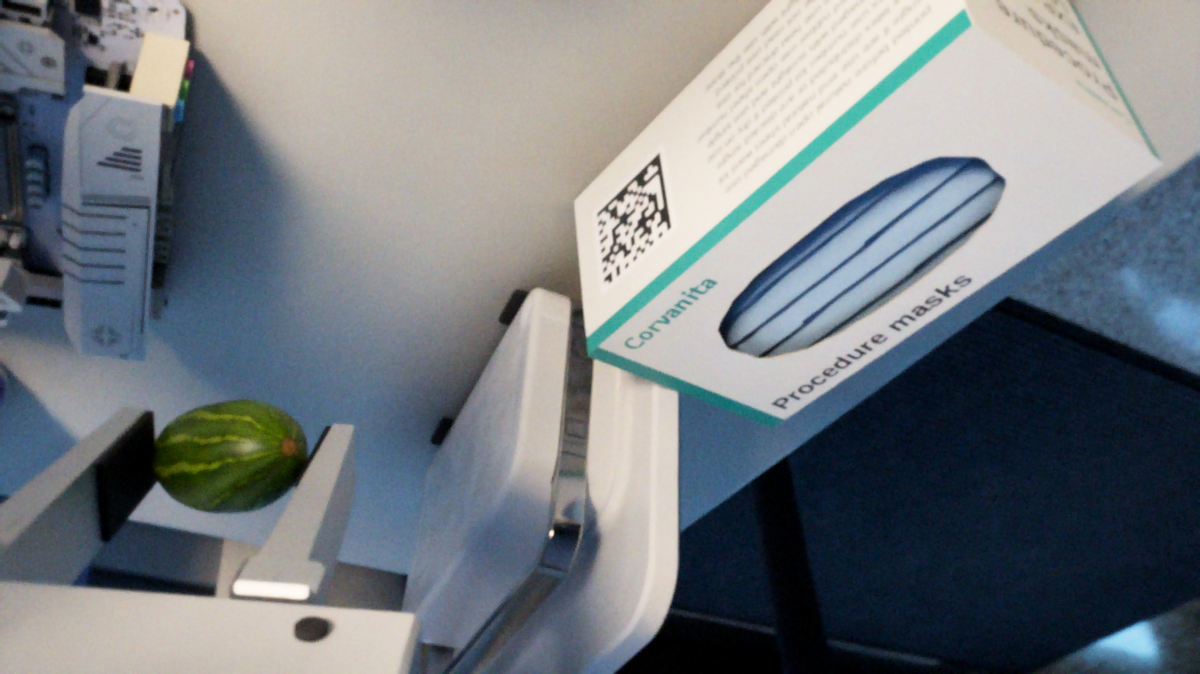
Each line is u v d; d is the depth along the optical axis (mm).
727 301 408
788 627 1451
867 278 416
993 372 1919
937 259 410
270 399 583
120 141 384
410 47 411
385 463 641
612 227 445
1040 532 2433
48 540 242
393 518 694
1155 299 1796
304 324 535
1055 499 2313
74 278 440
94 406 577
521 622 467
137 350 476
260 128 437
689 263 393
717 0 404
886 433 2056
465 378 580
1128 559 2578
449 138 448
